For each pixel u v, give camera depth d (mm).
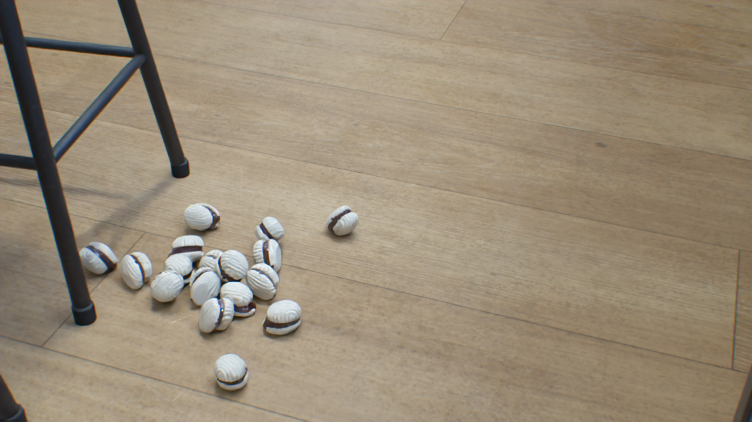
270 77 1591
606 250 1220
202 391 1015
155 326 1096
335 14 1799
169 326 1096
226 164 1374
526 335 1090
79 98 1527
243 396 1009
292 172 1359
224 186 1329
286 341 1078
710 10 1831
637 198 1315
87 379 1027
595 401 1009
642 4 1851
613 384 1029
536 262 1198
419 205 1296
